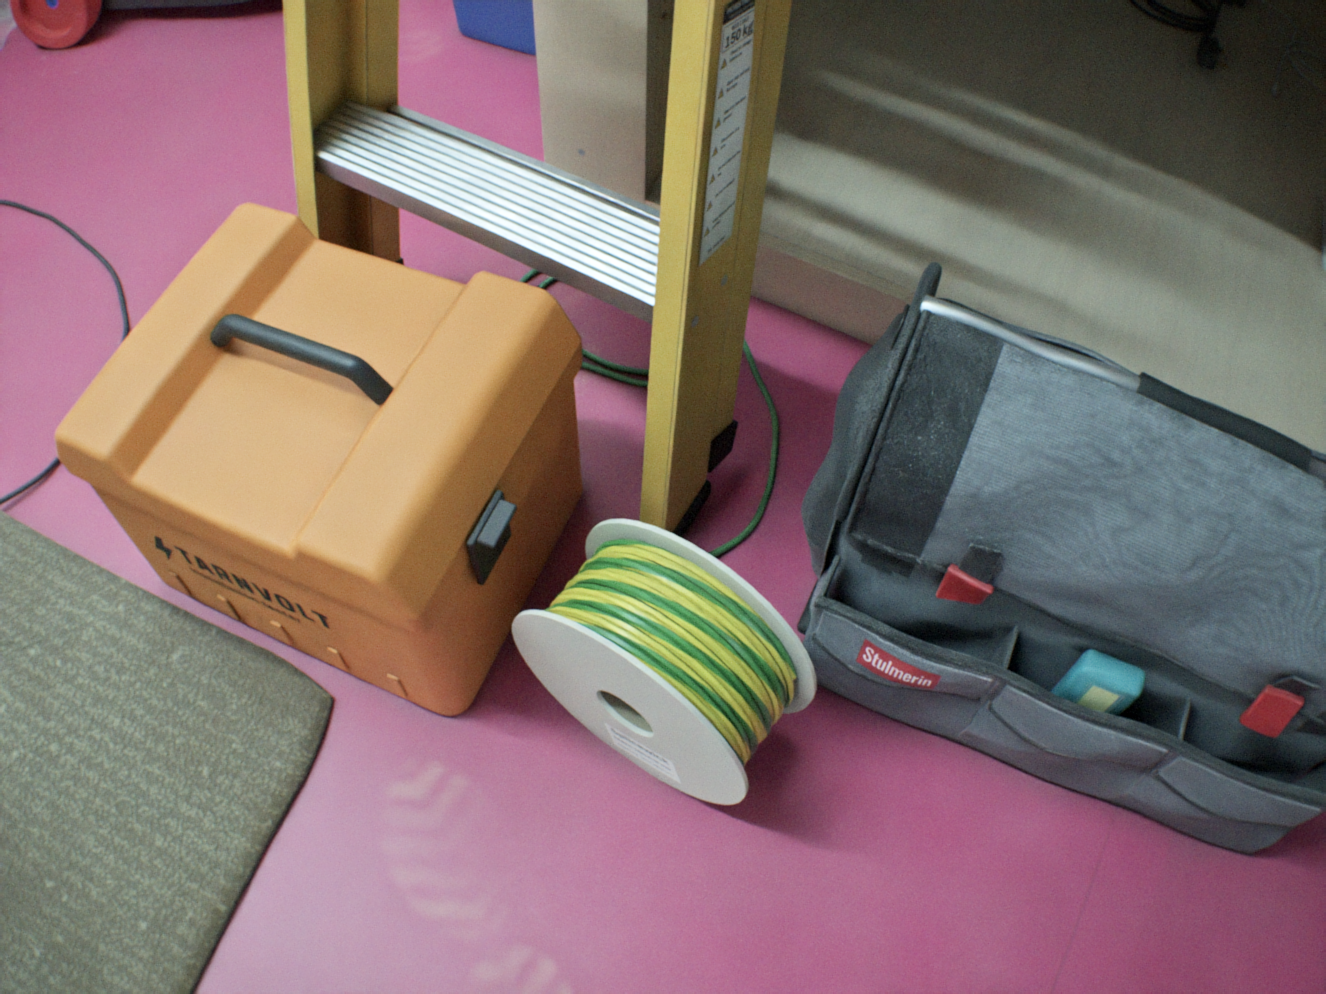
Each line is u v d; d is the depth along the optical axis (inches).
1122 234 44.71
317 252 33.91
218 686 35.46
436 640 30.65
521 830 33.70
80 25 55.15
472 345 30.71
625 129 41.54
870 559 31.79
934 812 34.38
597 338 44.47
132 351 30.41
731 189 29.05
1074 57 52.18
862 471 29.33
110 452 28.50
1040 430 27.08
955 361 27.42
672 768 32.74
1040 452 27.07
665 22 38.35
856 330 44.56
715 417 37.16
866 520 30.05
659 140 43.19
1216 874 33.12
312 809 33.70
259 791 33.58
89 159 50.83
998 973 31.52
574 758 35.06
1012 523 28.16
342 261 33.70
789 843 33.76
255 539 28.32
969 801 34.59
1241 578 26.55
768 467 41.35
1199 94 51.52
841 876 33.21
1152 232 44.95
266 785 33.70
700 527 39.85
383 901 32.24
